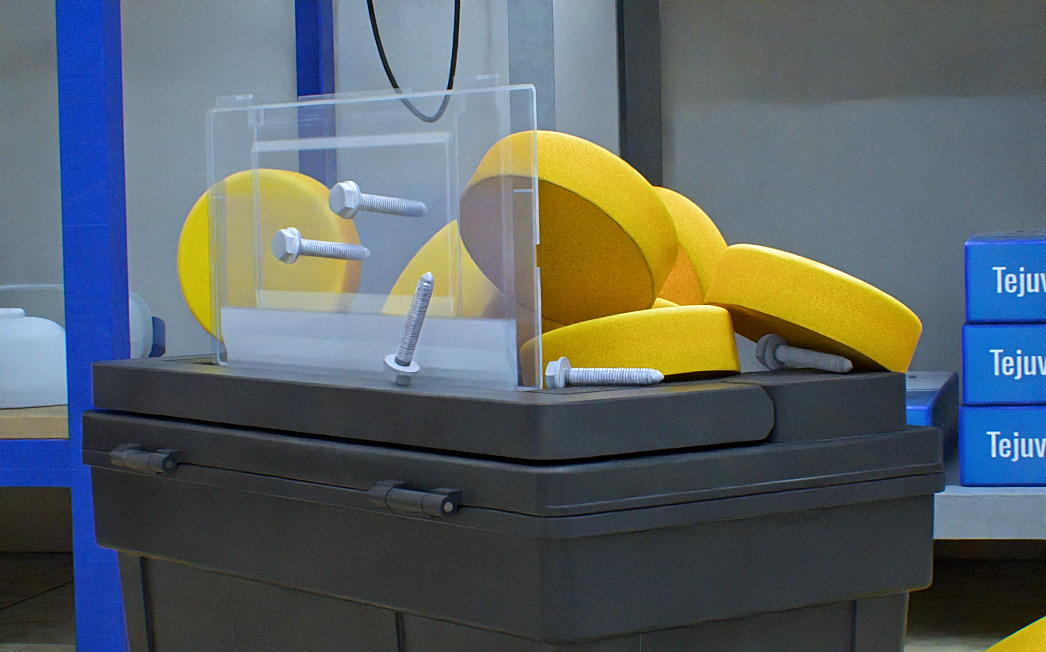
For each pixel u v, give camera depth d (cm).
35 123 221.5
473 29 212.9
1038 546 204.8
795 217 208.2
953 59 204.8
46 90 221.1
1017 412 167.8
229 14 217.2
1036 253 166.7
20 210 222.2
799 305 117.5
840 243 207.5
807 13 207.0
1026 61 203.6
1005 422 168.0
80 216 165.7
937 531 165.5
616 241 115.6
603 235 115.8
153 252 219.8
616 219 114.6
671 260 118.1
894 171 206.3
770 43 207.8
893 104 206.0
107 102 165.3
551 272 119.5
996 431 168.1
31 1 220.9
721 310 118.8
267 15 216.5
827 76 207.0
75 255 165.9
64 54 165.3
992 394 167.9
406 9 214.0
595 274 118.2
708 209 209.6
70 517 222.0
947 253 205.8
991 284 167.4
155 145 219.3
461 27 213.1
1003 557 205.4
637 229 115.2
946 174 205.4
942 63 205.0
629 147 208.5
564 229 116.7
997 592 189.7
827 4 206.7
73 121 165.4
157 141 219.2
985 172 204.8
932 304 206.3
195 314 144.2
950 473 176.8
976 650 166.8
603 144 211.1
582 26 210.9
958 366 206.1
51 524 222.4
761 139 208.4
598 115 211.1
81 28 165.0
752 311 118.8
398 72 214.4
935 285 206.1
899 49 205.7
